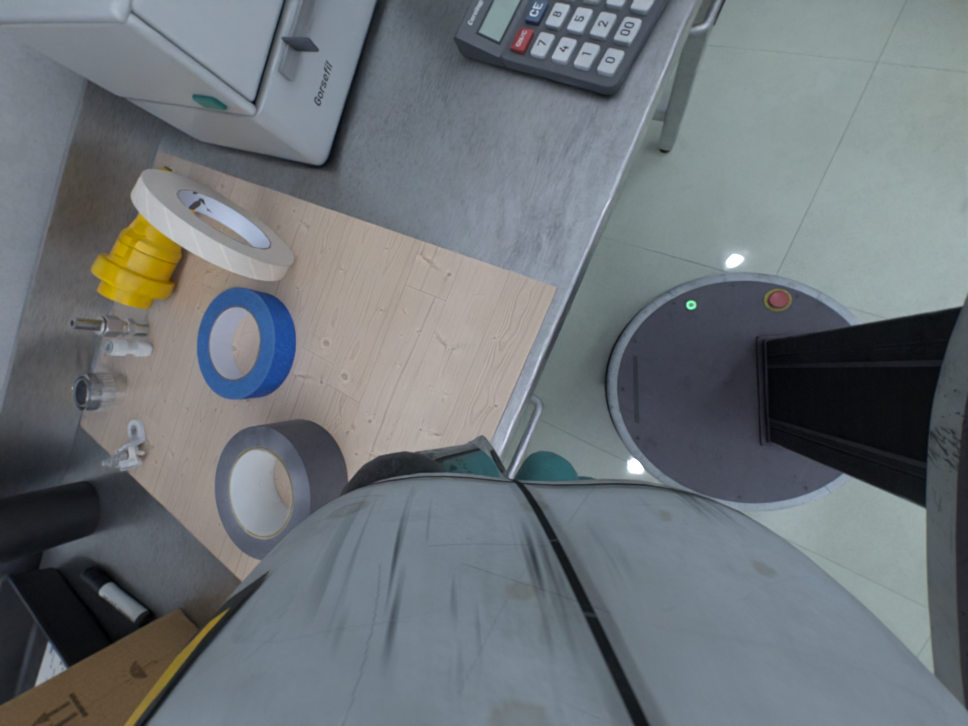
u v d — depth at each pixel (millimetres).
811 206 901
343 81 346
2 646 513
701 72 1000
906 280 831
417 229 330
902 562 813
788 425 630
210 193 344
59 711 303
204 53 244
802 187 909
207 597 410
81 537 485
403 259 331
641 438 803
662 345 796
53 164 424
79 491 483
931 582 134
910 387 377
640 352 811
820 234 892
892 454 401
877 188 856
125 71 284
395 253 335
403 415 325
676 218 1009
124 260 390
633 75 269
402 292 330
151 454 453
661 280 1017
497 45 295
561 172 285
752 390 733
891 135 850
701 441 762
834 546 858
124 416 477
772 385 690
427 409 316
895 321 396
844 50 887
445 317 314
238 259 292
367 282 345
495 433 296
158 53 232
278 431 315
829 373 514
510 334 292
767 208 934
